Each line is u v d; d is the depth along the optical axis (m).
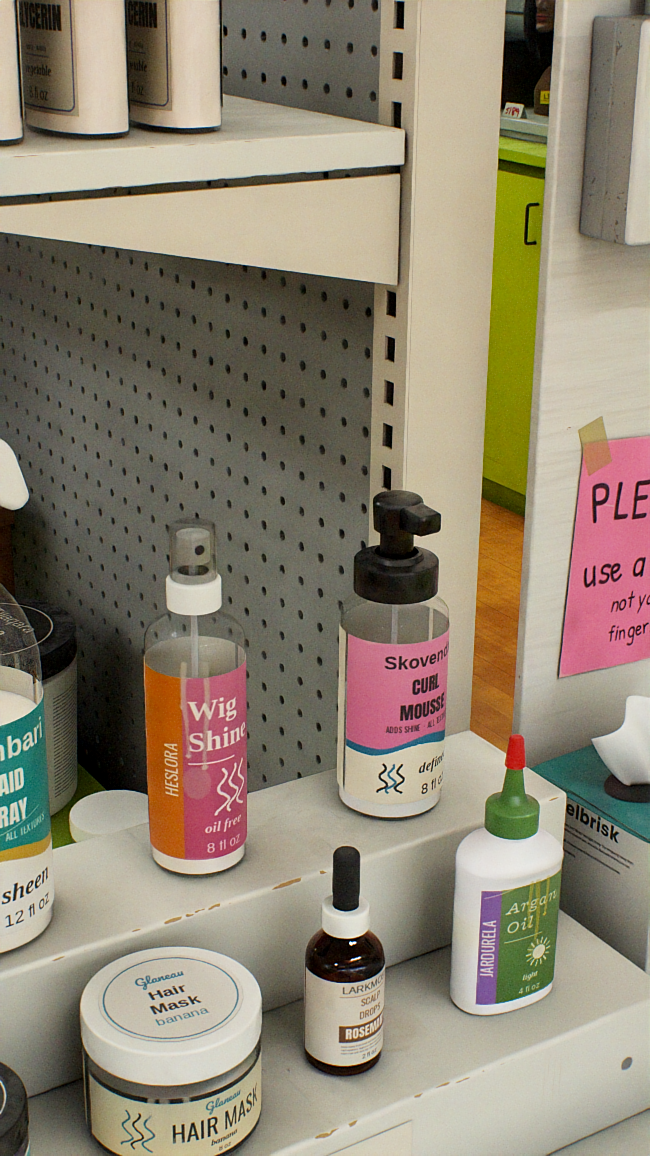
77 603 1.526
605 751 0.986
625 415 1.005
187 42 0.852
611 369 0.988
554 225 0.930
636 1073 0.905
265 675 1.236
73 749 1.418
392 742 0.893
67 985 0.801
